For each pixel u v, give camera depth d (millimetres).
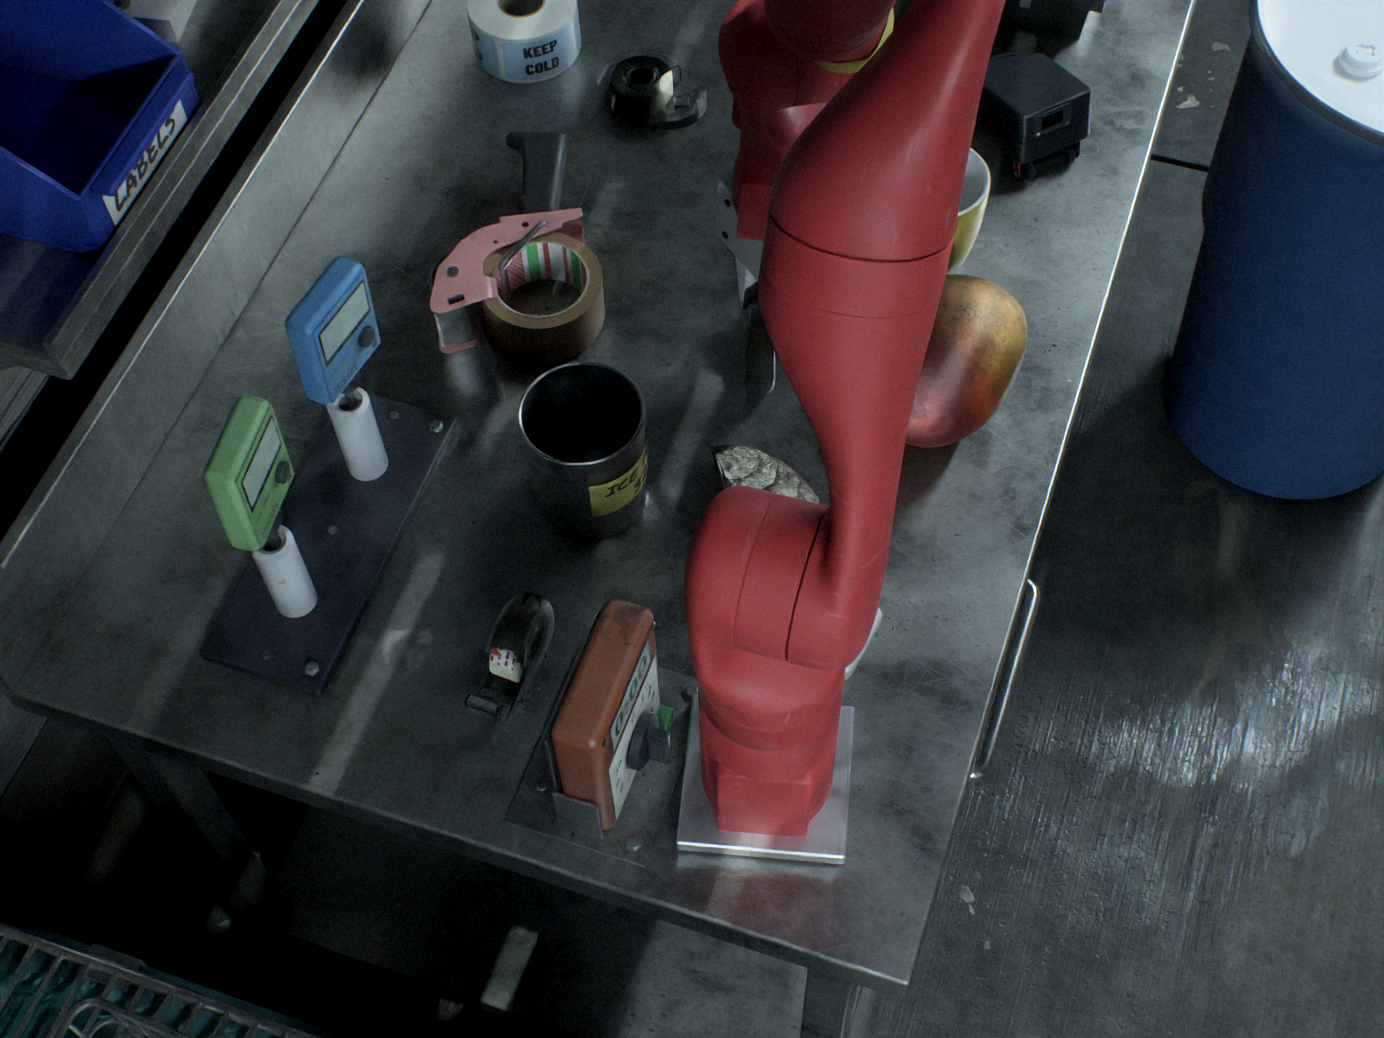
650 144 1593
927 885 1223
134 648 1339
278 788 1295
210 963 2089
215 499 1163
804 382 893
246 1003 1265
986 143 1582
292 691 1316
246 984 2074
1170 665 2256
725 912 1217
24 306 903
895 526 1375
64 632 1348
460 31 1676
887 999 2043
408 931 1845
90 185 883
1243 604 2298
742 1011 1791
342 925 1850
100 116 966
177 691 1319
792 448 1416
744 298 1411
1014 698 2238
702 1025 1784
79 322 889
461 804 1264
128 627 1348
